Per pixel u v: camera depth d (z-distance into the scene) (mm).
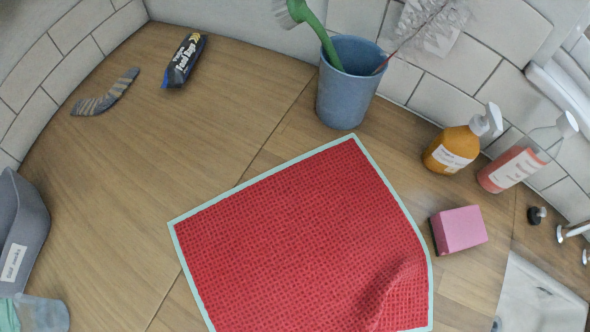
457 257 326
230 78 468
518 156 276
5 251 206
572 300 295
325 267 321
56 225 327
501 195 370
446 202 364
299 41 454
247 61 491
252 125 418
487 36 239
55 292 274
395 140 412
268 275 315
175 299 297
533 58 214
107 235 329
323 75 331
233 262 321
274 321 289
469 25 245
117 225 337
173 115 428
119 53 529
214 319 287
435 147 348
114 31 503
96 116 433
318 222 347
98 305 279
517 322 470
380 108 442
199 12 498
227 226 340
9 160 335
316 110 418
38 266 288
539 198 368
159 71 484
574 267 292
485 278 308
